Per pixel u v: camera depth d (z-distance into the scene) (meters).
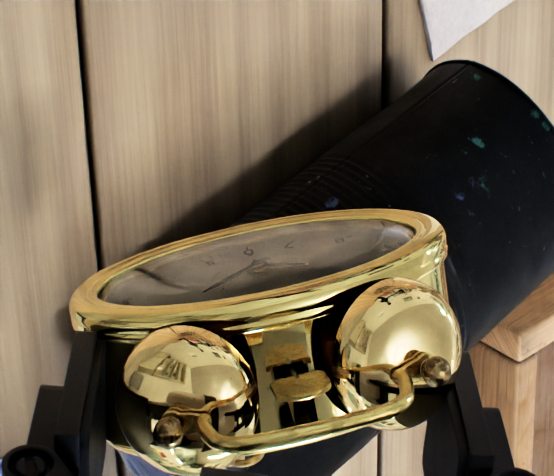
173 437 0.259
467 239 0.501
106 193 0.500
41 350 0.503
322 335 0.283
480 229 0.504
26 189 0.475
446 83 0.537
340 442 0.483
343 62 0.559
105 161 0.494
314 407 0.286
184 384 0.265
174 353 0.266
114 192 0.502
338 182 0.504
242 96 0.529
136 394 0.268
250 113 0.534
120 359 0.289
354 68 0.565
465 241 0.500
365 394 0.271
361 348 0.269
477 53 0.615
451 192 0.502
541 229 0.521
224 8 0.508
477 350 0.656
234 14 0.512
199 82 0.512
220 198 0.538
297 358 0.283
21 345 0.496
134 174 0.505
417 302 0.273
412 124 0.521
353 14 0.554
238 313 0.277
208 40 0.508
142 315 0.283
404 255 0.291
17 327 0.492
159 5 0.487
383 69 0.581
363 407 0.273
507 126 0.519
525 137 0.519
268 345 0.281
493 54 0.623
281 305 0.278
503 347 0.638
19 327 0.493
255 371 0.282
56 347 0.507
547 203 0.521
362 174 0.505
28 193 0.476
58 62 0.466
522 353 0.632
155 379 0.266
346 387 0.273
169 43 0.496
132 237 0.515
